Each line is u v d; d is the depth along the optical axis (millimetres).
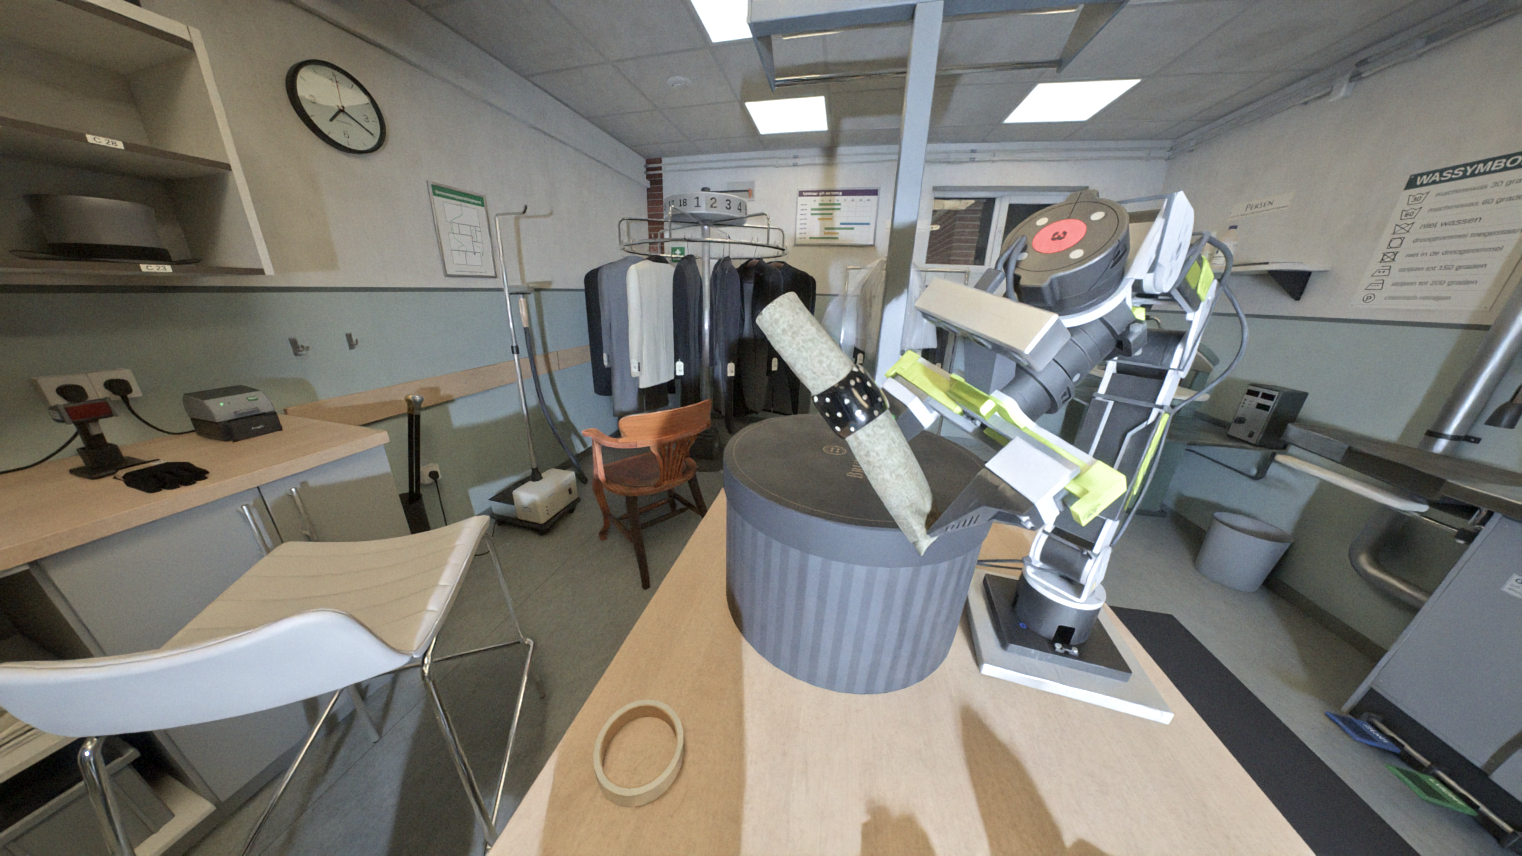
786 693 438
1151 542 2158
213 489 806
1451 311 1285
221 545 836
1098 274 195
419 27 1592
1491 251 1200
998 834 314
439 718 640
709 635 515
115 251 804
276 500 926
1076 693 425
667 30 1751
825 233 3384
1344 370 1584
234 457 938
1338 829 911
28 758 620
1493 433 1171
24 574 638
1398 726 1037
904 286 809
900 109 2455
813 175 3270
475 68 1865
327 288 1408
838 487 434
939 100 2310
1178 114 2257
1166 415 392
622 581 1814
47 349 866
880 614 395
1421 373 1349
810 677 444
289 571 763
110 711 436
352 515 1097
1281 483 1792
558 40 1820
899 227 777
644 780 350
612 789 328
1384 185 1488
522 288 1918
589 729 392
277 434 1099
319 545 847
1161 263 223
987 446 265
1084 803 333
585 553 1999
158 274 935
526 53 1921
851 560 373
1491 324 1193
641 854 299
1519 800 813
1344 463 1246
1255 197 2023
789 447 545
